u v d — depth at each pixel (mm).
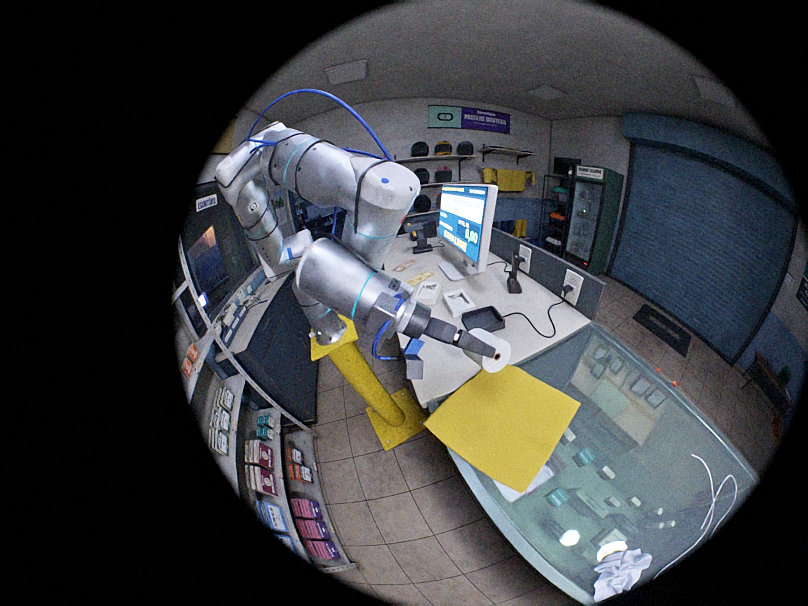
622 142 1861
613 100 1232
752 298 905
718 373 1213
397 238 1414
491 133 2432
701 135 688
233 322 439
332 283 216
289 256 375
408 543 416
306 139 133
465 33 408
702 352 1528
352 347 693
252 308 655
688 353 1556
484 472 278
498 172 2615
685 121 748
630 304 2363
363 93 1008
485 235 637
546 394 426
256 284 874
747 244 846
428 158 2110
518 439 338
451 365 495
